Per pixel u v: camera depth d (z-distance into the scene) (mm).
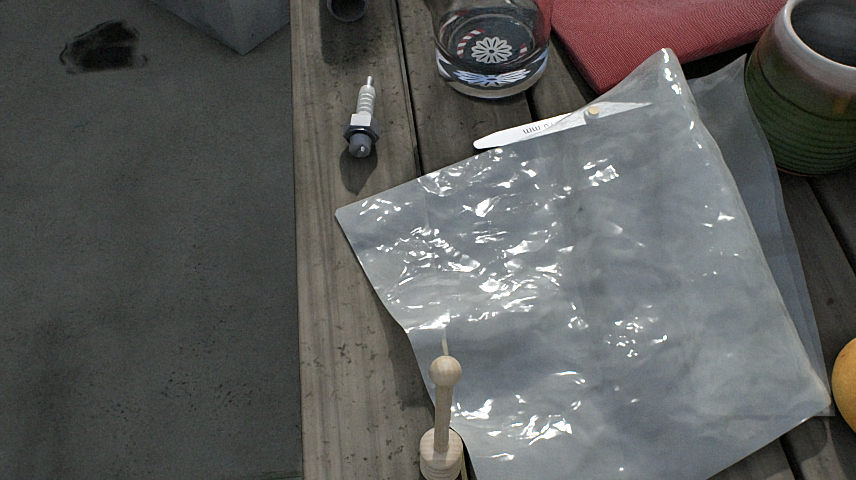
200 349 1261
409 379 406
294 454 1161
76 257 1365
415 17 572
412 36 560
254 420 1192
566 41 545
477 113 516
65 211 1424
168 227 1402
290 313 1300
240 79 1621
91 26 1722
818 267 446
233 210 1424
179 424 1188
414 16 573
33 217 1416
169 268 1352
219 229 1399
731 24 523
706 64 543
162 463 1153
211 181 1464
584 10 563
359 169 489
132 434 1178
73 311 1302
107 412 1199
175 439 1174
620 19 544
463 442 396
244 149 1509
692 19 529
